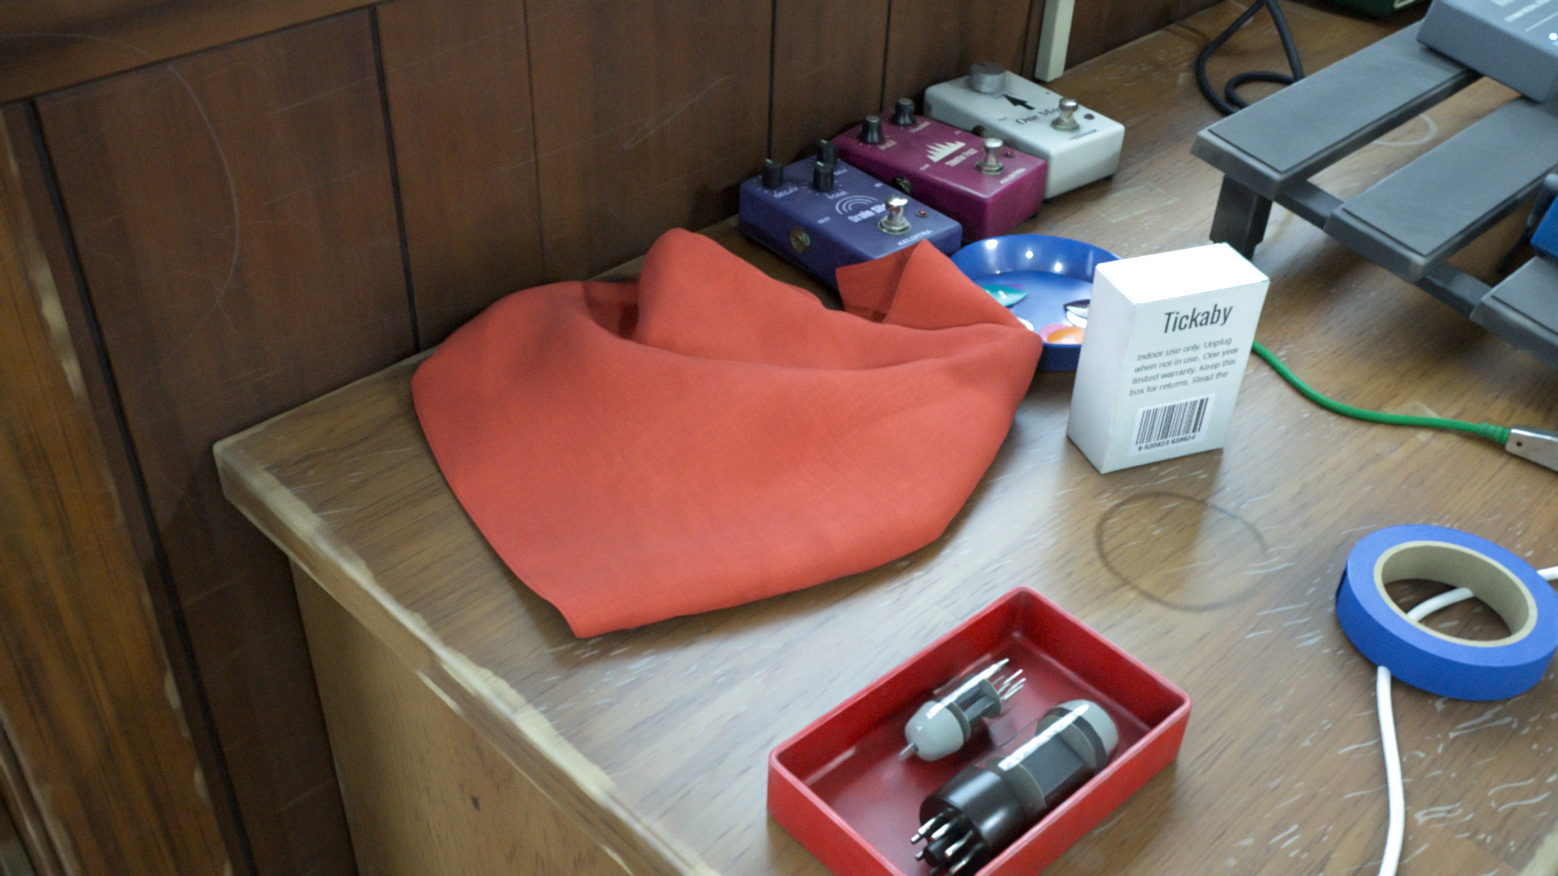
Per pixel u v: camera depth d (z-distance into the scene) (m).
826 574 0.616
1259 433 0.726
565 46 0.739
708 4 0.797
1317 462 0.708
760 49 0.842
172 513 0.696
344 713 0.780
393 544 0.637
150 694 0.702
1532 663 0.574
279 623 0.776
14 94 0.556
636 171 0.815
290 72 0.636
